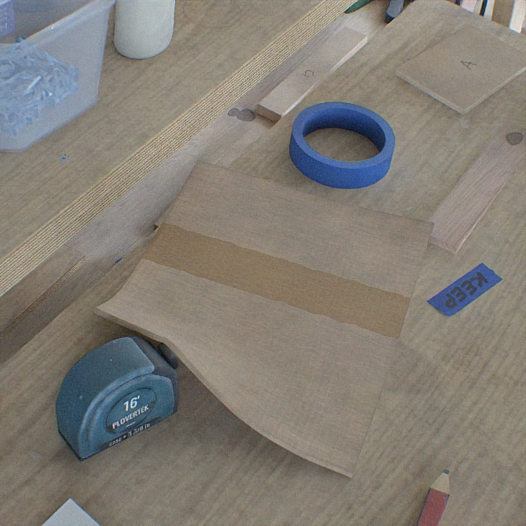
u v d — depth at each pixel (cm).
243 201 105.3
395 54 124.0
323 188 108.3
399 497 86.2
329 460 86.2
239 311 96.3
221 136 187.3
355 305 98.2
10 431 86.3
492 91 120.5
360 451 87.7
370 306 98.3
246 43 112.0
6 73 99.9
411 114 117.3
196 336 92.2
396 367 94.6
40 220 92.9
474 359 96.1
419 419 91.3
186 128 105.7
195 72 108.0
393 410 91.6
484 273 103.1
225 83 107.9
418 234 104.1
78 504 82.8
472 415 92.1
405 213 107.2
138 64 107.9
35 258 93.7
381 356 94.7
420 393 93.1
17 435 86.1
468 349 96.8
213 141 186.3
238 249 101.1
